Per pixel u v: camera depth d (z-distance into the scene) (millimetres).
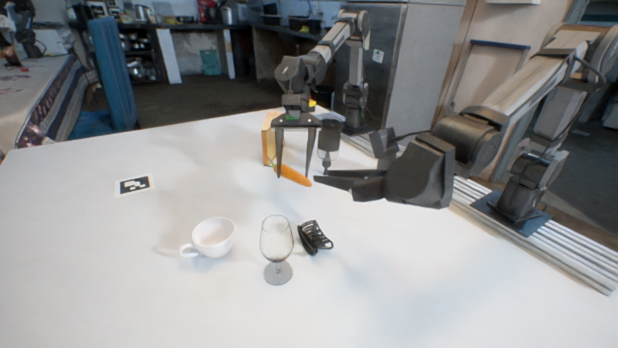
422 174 320
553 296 525
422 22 1906
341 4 2228
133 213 678
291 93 615
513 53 1944
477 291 526
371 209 728
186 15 4739
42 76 1605
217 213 690
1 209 674
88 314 460
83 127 1770
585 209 2033
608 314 498
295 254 586
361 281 534
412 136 2485
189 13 4746
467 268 572
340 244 616
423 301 503
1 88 1383
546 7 1737
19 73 1649
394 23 1834
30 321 448
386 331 454
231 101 3923
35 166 845
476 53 2152
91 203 705
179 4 4618
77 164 864
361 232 651
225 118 1258
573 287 544
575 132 3385
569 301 517
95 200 716
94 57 4009
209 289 507
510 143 2099
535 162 568
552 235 632
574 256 574
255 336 439
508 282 547
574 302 516
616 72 3263
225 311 472
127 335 434
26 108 1128
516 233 639
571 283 552
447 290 525
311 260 574
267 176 847
